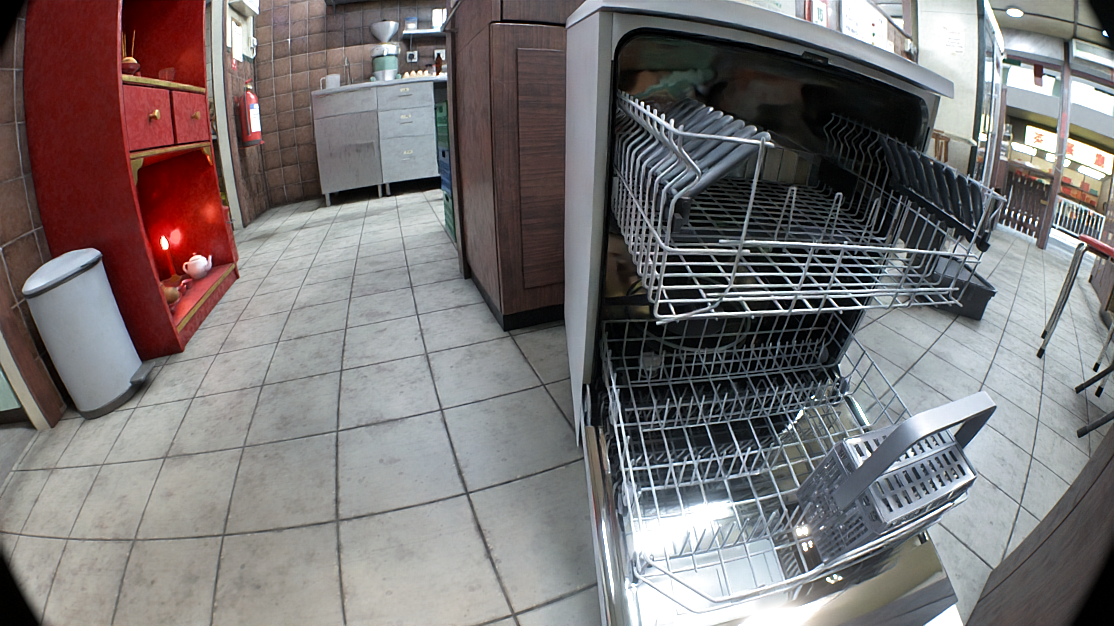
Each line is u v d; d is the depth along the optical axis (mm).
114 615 188
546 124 736
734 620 261
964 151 1699
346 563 390
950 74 1600
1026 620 98
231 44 1726
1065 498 159
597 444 471
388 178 2583
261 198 2544
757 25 248
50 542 204
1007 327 849
